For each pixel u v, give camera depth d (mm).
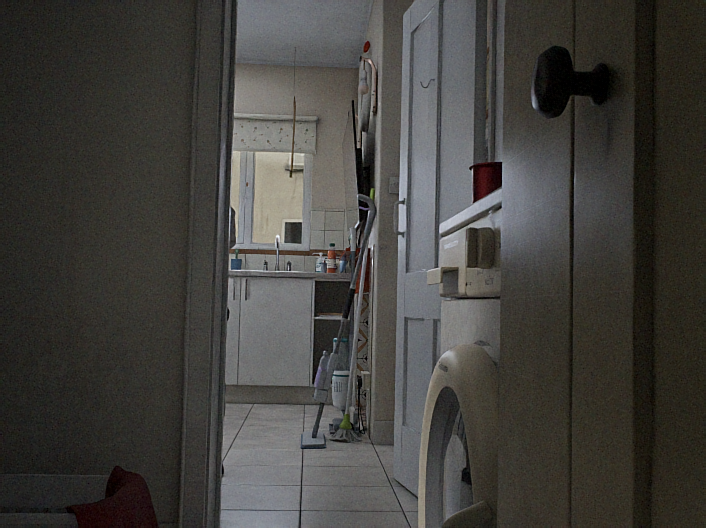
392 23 3984
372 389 3939
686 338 290
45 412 2006
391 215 3929
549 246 435
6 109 2042
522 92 500
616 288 338
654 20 325
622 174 335
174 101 2070
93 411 2013
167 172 2059
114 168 2051
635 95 325
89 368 2019
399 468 2985
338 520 2466
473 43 2387
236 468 3199
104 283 2033
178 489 2016
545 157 447
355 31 5216
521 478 477
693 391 284
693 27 292
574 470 384
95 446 2009
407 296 2967
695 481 281
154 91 2068
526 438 469
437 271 1093
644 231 322
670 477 300
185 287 2045
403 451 2944
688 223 291
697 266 284
